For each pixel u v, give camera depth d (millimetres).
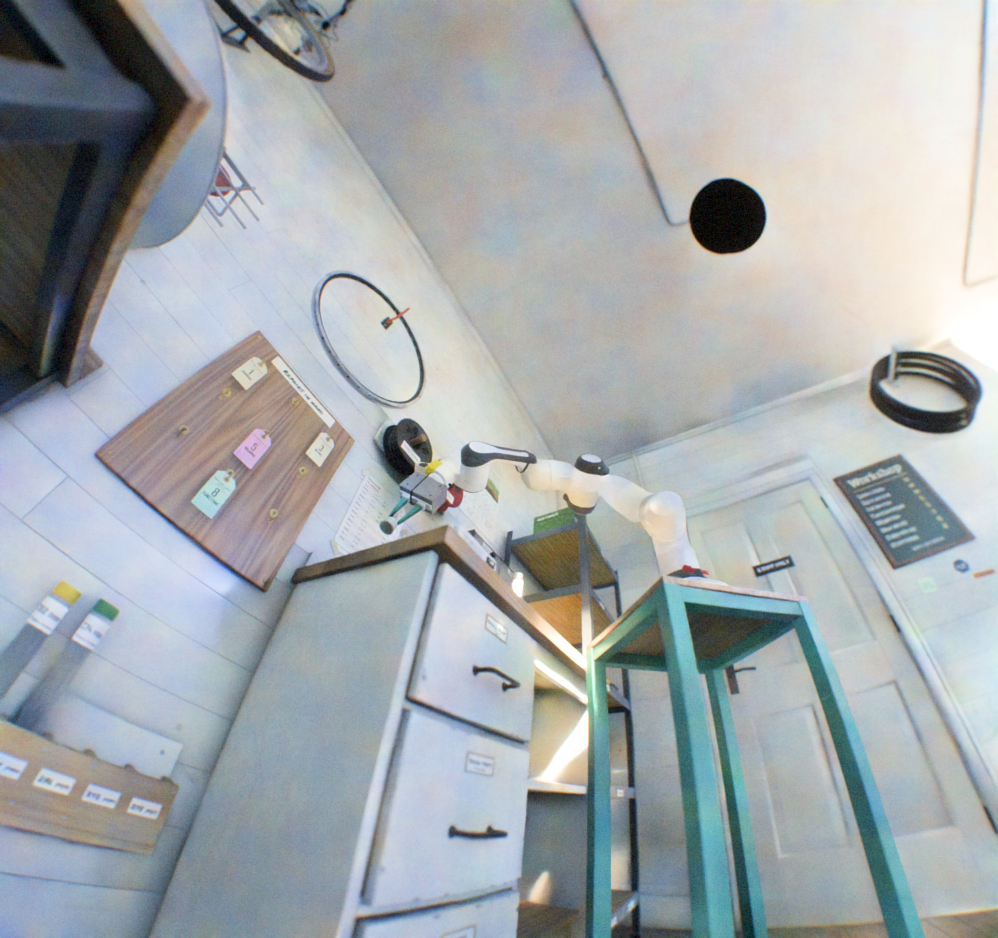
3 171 199
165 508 556
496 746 533
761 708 1240
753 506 1951
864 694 1034
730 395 2515
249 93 986
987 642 828
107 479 479
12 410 350
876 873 295
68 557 391
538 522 1941
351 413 1158
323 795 349
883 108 1095
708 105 1338
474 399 2095
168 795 345
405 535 1211
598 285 2129
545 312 2290
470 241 2020
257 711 519
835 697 509
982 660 808
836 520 1585
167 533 559
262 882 278
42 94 109
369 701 434
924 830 624
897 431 1647
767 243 1768
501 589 700
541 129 1555
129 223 268
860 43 931
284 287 1014
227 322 798
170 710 451
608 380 2574
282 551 770
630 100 1394
